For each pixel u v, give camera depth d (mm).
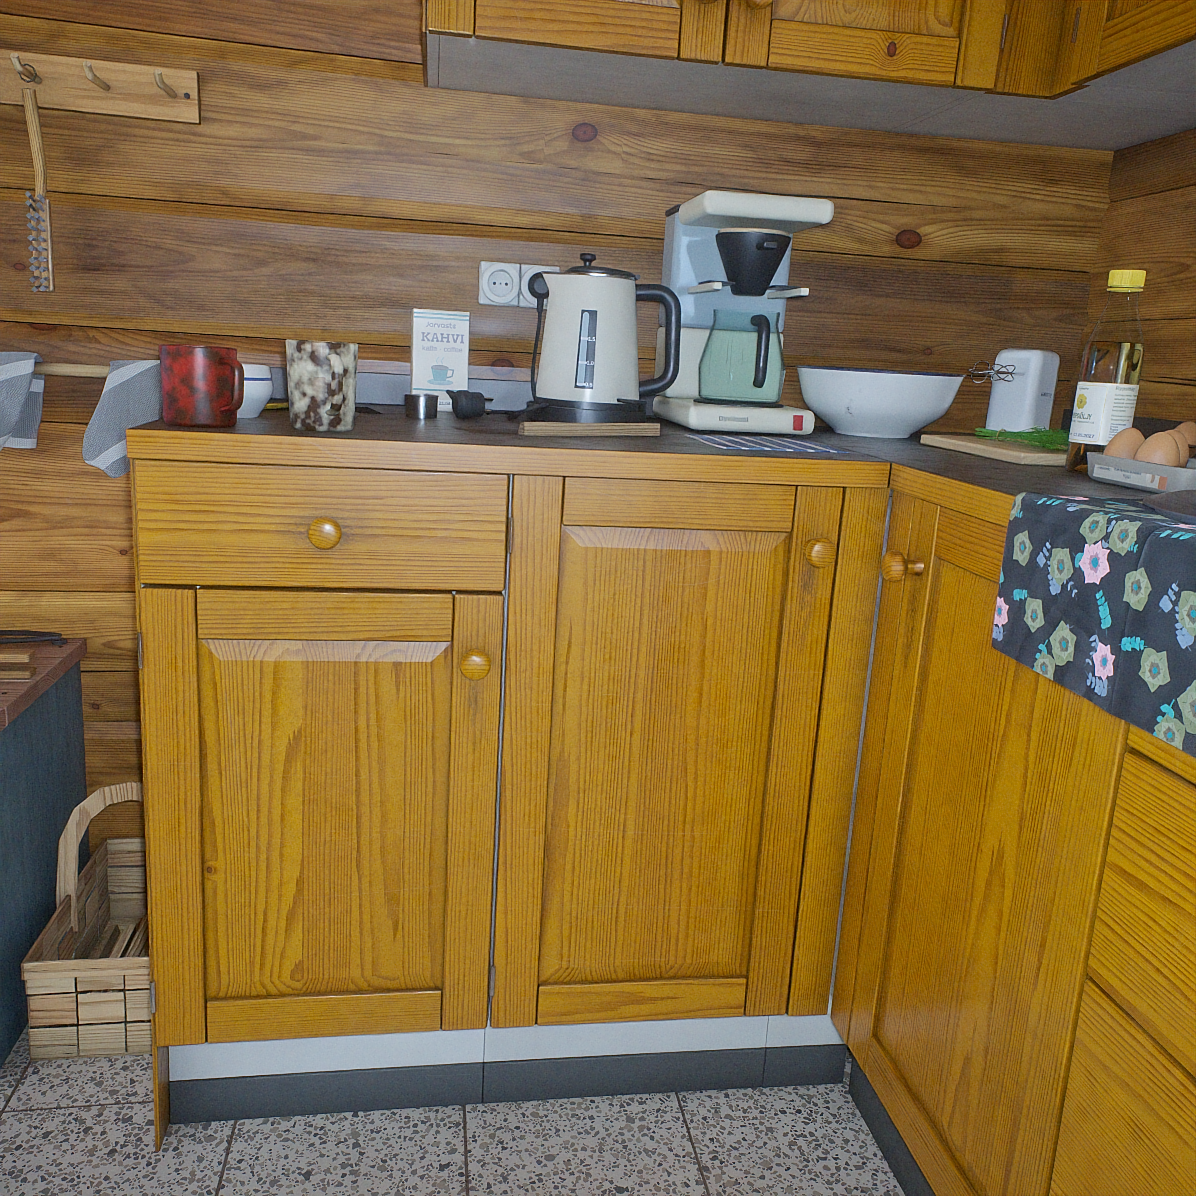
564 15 1354
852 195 1786
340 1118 1422
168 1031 1292
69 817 1730
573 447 1211
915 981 1195
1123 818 843
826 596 1292
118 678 1784
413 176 1673
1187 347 1645
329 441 1152
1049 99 1507
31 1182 1297
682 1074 1501
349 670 1225
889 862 1257
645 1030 1479
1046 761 952
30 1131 1375
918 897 1190
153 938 1262
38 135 1535
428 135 1663
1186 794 775
